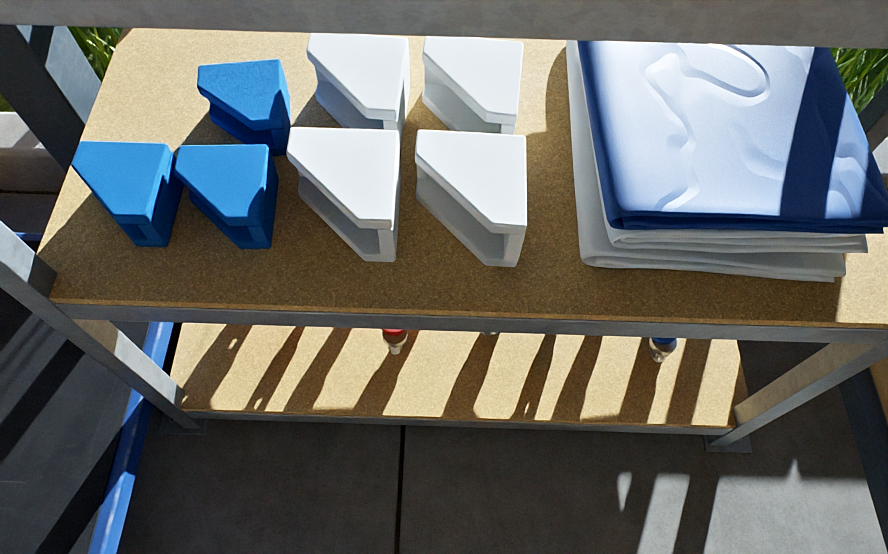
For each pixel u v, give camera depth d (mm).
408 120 776
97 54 1540
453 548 1024
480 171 636
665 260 664
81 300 658
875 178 611
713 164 626
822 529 1040
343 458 1092
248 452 1096
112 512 892
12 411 956
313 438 1109
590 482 1075
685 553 1022
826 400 1147
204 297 657
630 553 1021
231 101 706
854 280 671
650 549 1024
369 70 703
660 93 672
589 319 659
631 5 319
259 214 637
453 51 718
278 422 1122
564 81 810
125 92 796
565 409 1013
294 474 1079
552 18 327
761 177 619
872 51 1582
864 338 676
